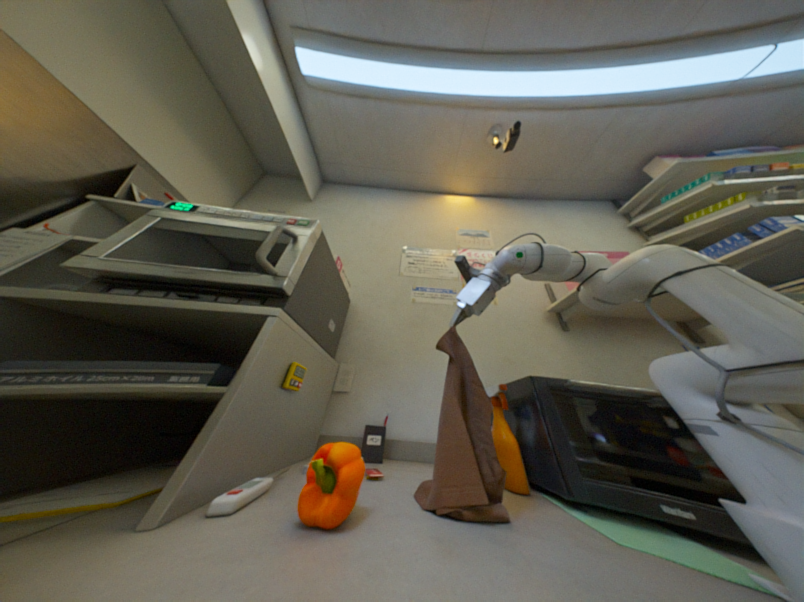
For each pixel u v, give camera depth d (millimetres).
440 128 1355
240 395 352
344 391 812
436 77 1159
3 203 766
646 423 594
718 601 265
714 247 1140
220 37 1181
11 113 786
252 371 372
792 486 306
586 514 417
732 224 1183
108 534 273
